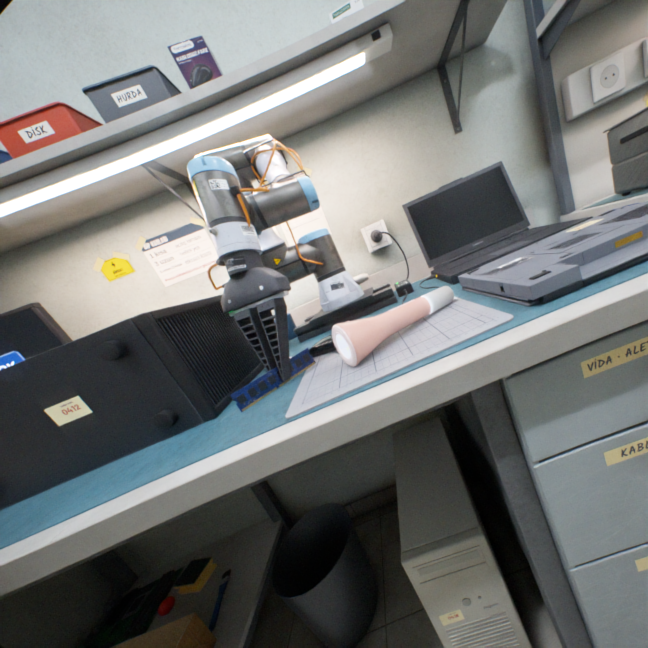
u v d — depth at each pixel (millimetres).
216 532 1149
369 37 579
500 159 875
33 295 876
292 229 879
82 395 402
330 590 723
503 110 842
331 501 1157
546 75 784
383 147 841
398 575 903
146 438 425
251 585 872
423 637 753
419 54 713
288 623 919
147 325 381
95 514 298
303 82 594
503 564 820
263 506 1041
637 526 380
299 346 685
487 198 820
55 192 629
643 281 281
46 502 389
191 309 468
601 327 271
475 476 1082
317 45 556
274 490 1122
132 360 393
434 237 829
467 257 764
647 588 409
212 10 740
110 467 413
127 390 404
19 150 589
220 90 562
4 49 732
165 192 830
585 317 267
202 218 803
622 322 271
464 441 1037
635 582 405
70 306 891
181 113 579
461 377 273
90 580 1065
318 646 832
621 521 376
